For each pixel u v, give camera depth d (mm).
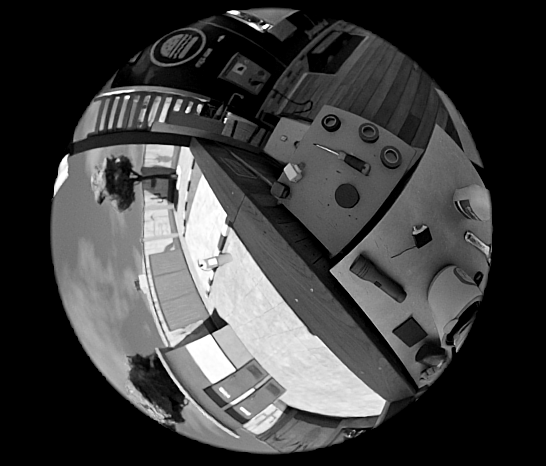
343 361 257
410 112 369
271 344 2191
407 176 341
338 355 272
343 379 1050
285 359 1967
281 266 397
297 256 353
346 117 265
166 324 3676
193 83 553
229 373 2242
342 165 318
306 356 1579
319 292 317
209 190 3988
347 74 602
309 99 1048
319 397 1356
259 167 1079
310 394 1554
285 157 853
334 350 284
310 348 1514
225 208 585
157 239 6425
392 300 196
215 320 4878
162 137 800
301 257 350
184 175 5254
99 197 2326
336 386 1111
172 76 350
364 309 247
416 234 154
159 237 6565
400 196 178
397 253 194
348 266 278
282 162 882
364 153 266
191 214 5202
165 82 360
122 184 3232
